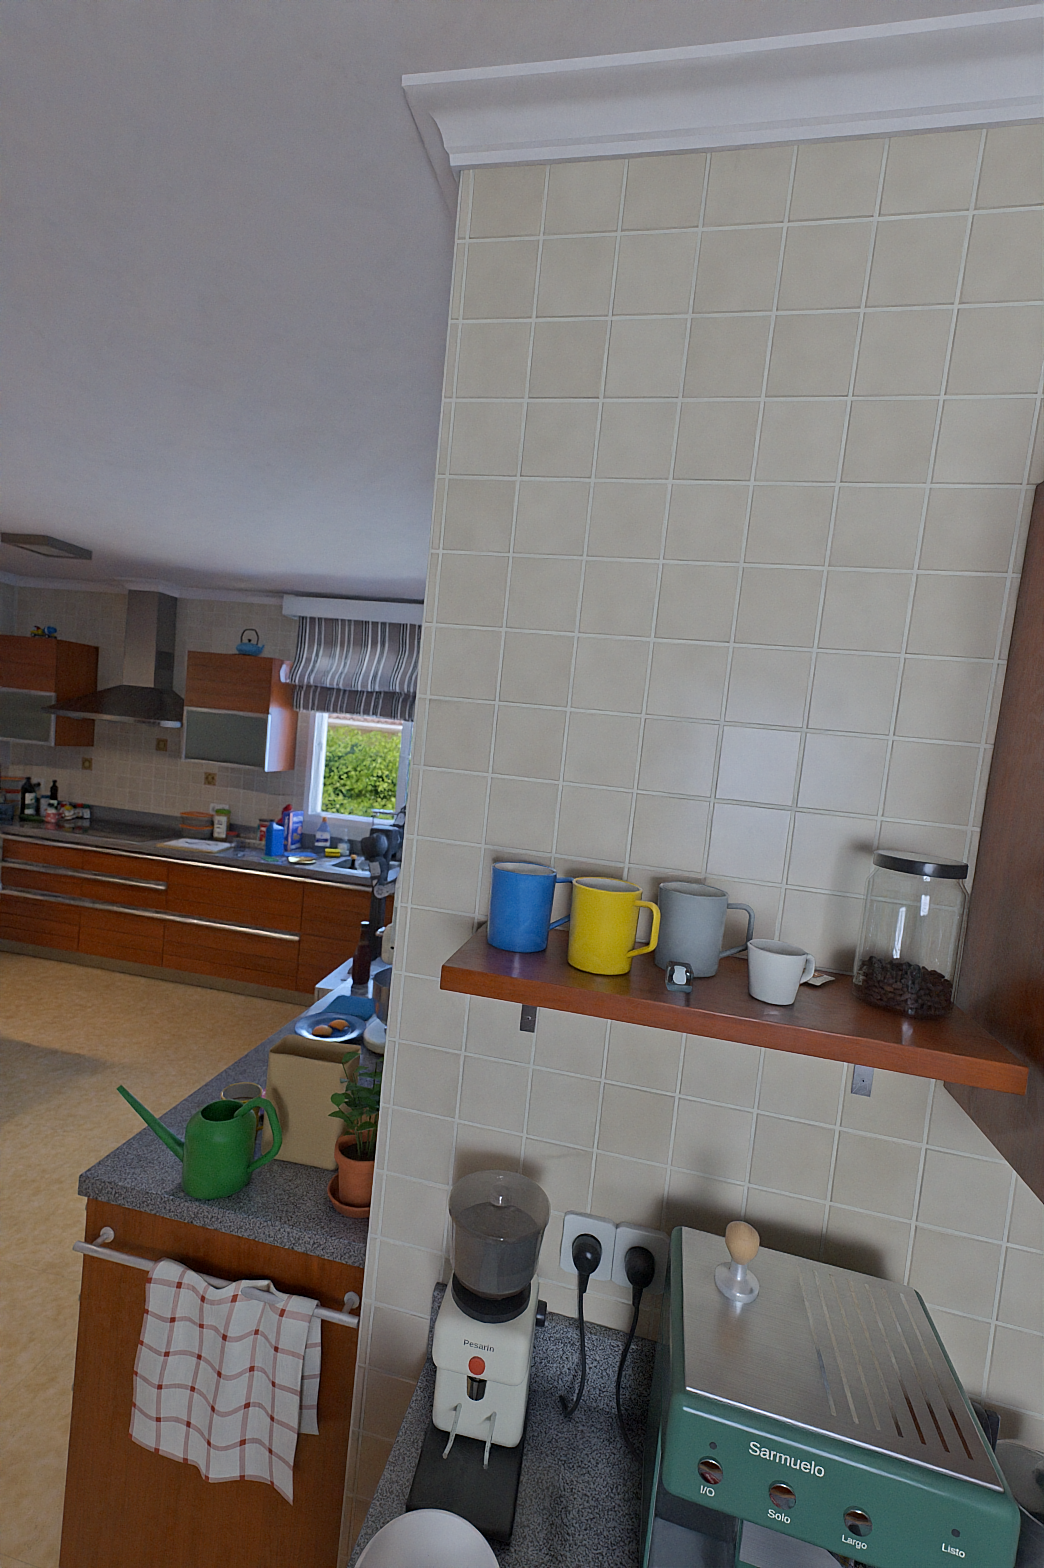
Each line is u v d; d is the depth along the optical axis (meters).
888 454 0.847
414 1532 0.769
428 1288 1.032
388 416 1.833
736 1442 0.629
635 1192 0.961
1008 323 0.815
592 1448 0.914
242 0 0.816
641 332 0.897
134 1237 1.314
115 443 2.240
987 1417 0.696
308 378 1.675
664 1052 0.941
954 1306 0.885
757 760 0.896
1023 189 0.806
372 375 1.628
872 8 0.759
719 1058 0.927
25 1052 3.437
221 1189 1.296
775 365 0.867
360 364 1.584
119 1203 1.316
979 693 0.841
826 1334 0.727
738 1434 0.629
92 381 1.819
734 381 0.878
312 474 2.328
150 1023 3.859
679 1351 0.692
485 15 0.802
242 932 4.282
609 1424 0.947
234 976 4.309
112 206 1.171
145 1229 1.308
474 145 0.912
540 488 0.934
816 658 0.876
